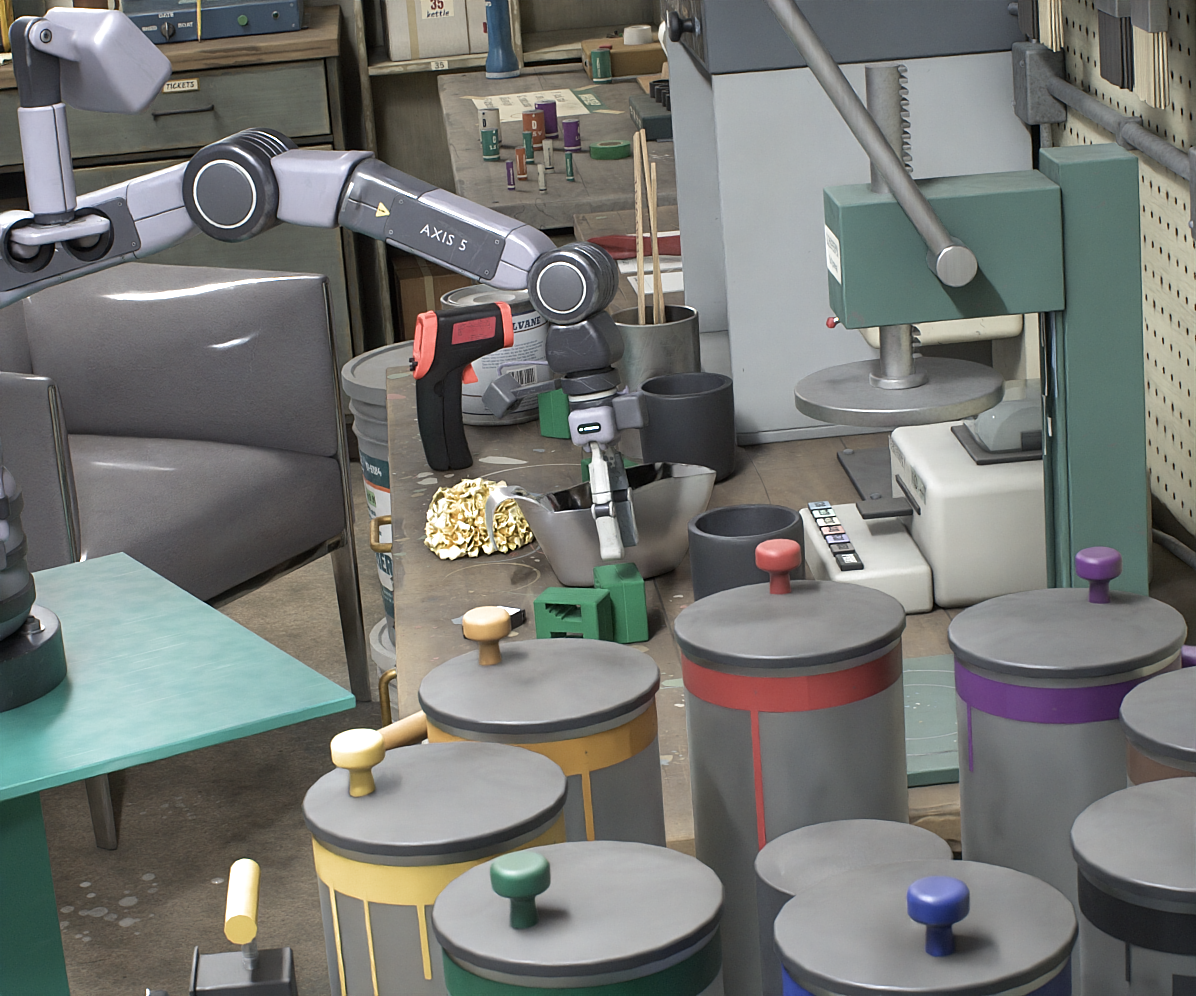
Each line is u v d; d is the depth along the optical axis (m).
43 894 2.565
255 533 4.466
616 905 1.255
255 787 4.447
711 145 3.117
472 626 1.556
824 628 1.583
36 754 2.350
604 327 2.211
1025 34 2.542
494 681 1.540
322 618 5.211
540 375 2.914
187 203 2.266
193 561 4.342
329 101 6.451
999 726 1.537
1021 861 1.552
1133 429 1.953
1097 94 2.503
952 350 2.758
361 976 1.388
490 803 1.381
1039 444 2.286
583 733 1.499
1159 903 1.244
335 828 1.371
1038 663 1.512
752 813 1.592
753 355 2.745
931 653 2.177
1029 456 2.275
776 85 2.673
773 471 2.679
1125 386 1.944
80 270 2.327
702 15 2.664
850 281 1.903
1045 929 1.203
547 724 1.489
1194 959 1.244
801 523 2.222
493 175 4.302
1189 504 2.330
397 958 1.373
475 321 2.728
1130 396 1.946
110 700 2.462
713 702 1.587
